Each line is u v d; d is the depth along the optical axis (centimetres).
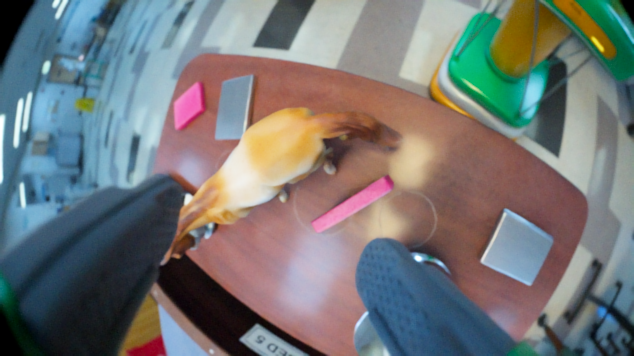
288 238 27.8
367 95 23.5
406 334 5.5
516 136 59.1
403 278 6.3
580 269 55.8
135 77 174.6
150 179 5.2
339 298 26.0
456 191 21.0
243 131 27.8
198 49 129.7
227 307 34.7
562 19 11.8
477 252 20.3
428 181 21.9
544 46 26.3
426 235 22.3
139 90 167.2
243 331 31.1
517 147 18.1
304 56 101.6
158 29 159.6
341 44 94.9
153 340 102.0
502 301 19.0
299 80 26.0
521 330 17.6
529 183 17.8
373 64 90.9
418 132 22.0
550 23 18.4
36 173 167.5
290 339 33.6
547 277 16.6
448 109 20.6
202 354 46.2
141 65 169.6
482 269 20.1
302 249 27.2
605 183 47.6
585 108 50.9
